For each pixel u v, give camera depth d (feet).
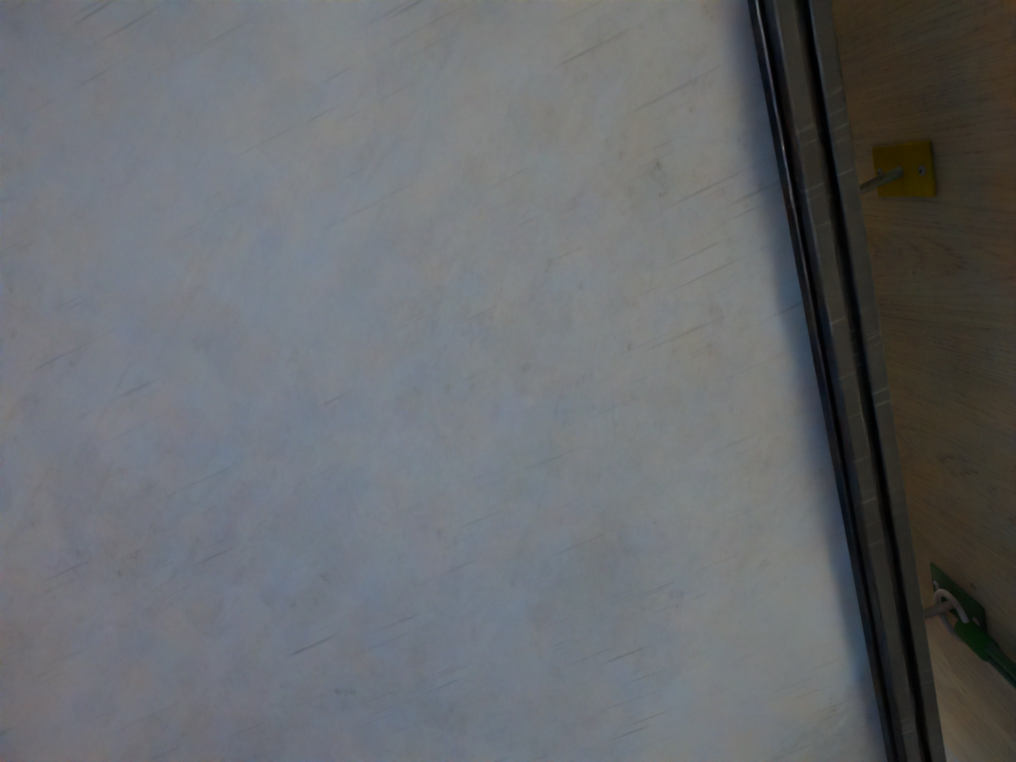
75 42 1.504
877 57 1.935
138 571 1.905
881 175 1.962
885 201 2.114
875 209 2.187
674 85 1.535
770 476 1.825
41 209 1.611
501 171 1.589
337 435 1.785
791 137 1.463
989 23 1.487
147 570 1.904
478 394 1.753
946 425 2.142
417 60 1.518
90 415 1.766
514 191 1.603
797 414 1.772
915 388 2.266
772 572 1.913
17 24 1.493
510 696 2.038
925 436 2.294
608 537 1.878
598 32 1.502
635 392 1.753
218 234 1.630
